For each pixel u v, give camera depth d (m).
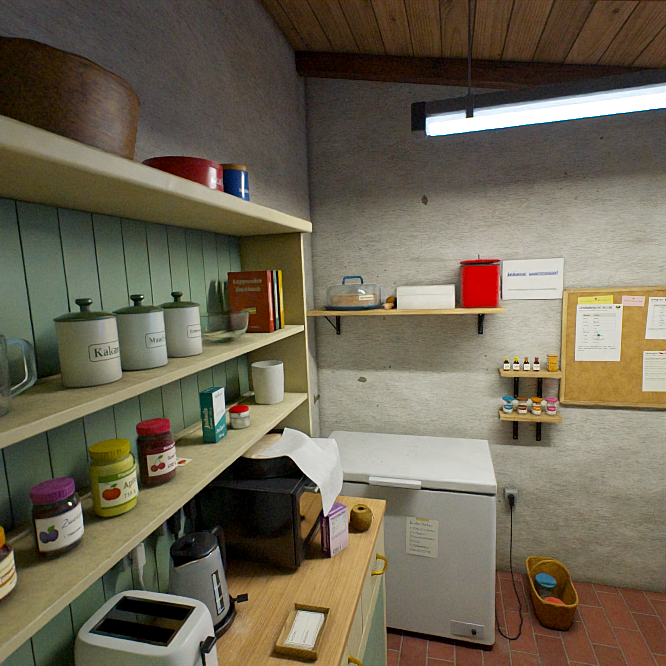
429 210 2.374
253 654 1.024
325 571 1.303
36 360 0.860
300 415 1.704
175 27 1.314
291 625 1.099
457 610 2.014
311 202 2.539
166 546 1.244
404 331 2.501
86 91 0.693
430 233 2.389
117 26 1.087
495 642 2.058
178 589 1.049
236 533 1.333
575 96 1.273
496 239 2.302
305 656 1.006
